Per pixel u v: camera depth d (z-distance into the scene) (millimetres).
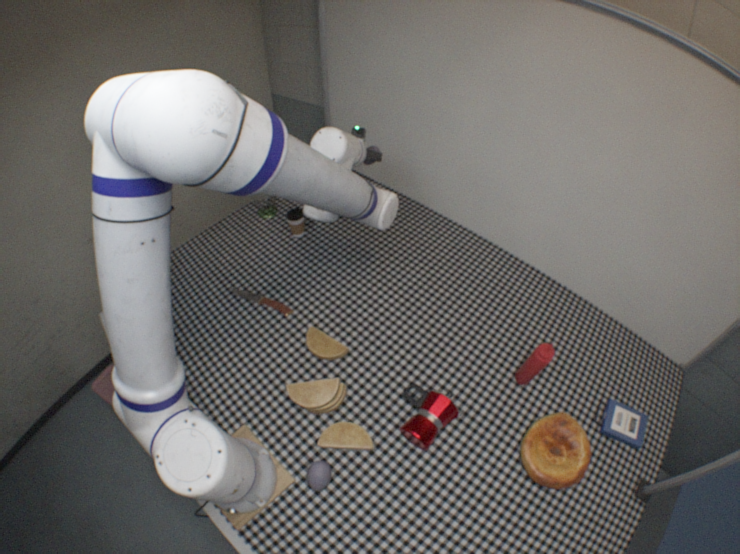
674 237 725
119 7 825
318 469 687
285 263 1185
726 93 398
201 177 321
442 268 1181
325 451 769
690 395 1014
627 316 990
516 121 909
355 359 946
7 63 524
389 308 1065
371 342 983
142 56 1083
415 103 1123
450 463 751
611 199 829
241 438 731
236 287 1109
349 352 960
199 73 271
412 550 606
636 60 542
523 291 1117
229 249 1231
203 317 1022
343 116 1417
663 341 911
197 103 262
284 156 398
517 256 1228
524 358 946
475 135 1044
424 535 630
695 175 588
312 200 551
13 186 851
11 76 582
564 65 694
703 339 771
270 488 659
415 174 1349
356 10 994
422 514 666
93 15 750
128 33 951
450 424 820
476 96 947
